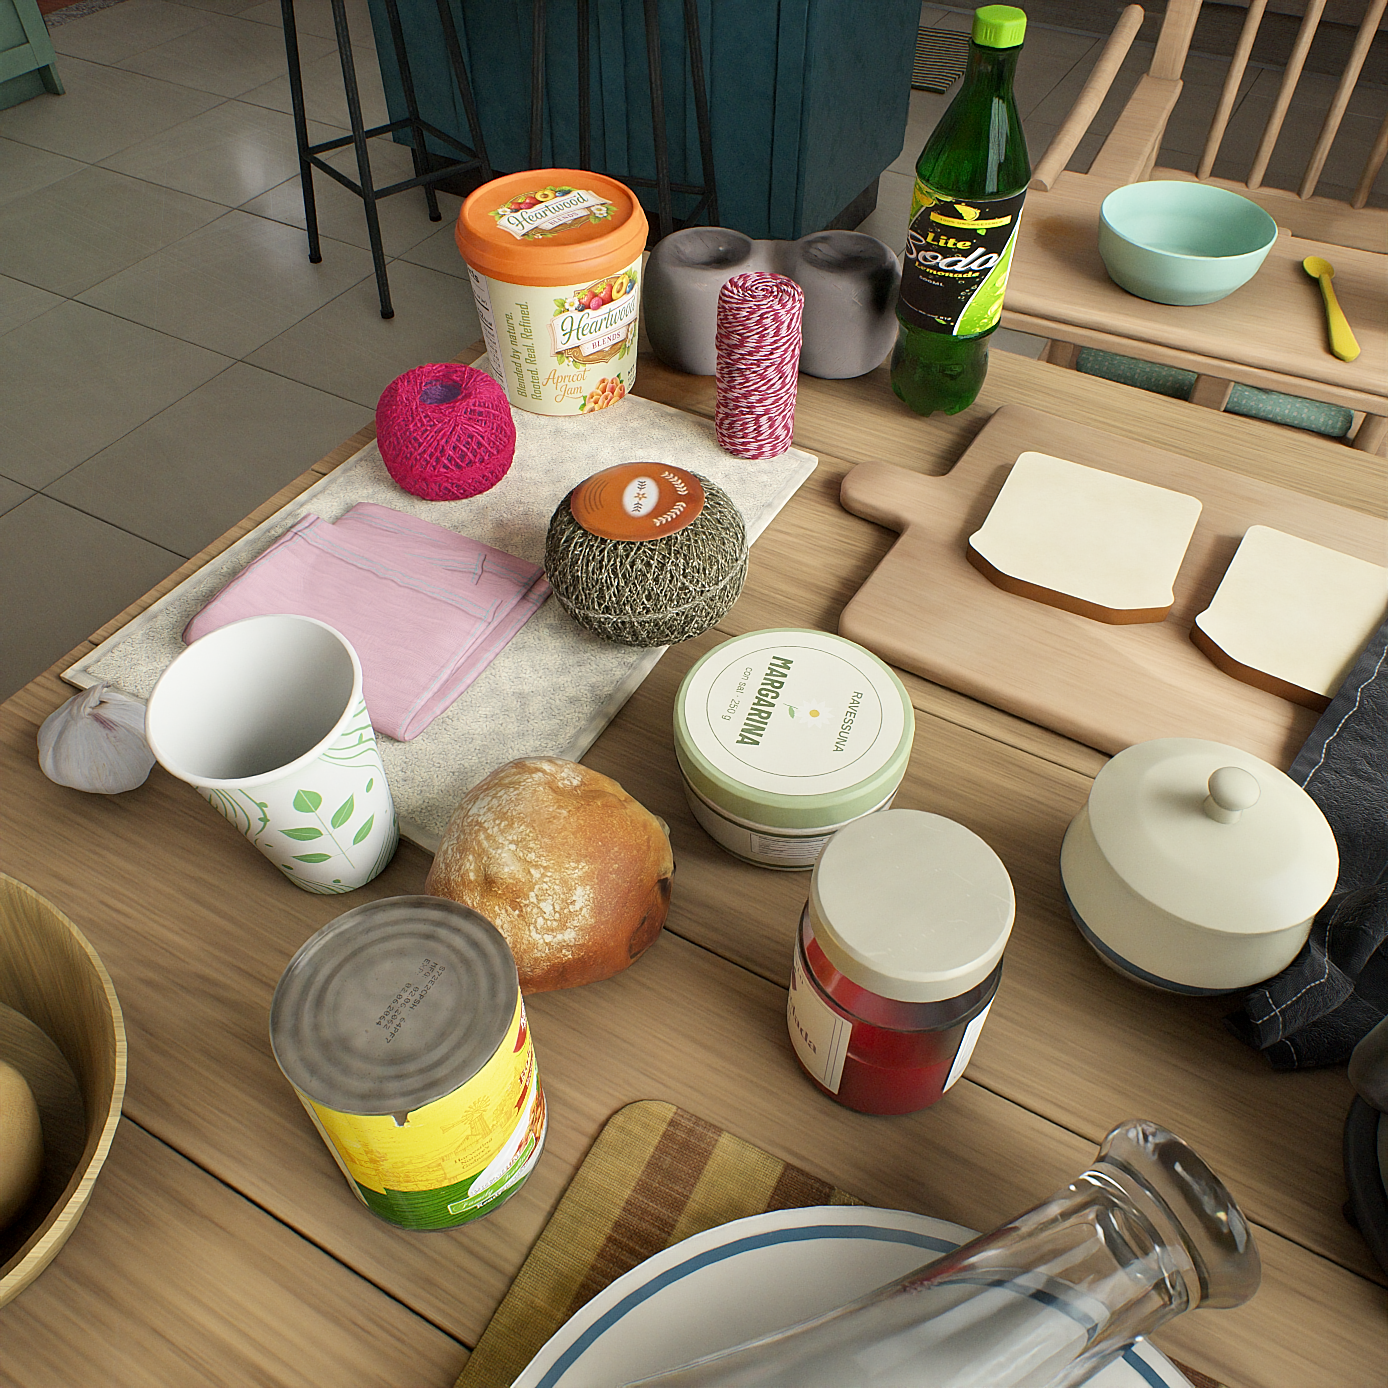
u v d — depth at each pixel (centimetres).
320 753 41.7
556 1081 44.9
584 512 57.0
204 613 59.2
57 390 209.5
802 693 50.7
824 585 64.2
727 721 49.6
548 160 239.8
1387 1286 40.2
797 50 199.7
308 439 199.9
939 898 38.3
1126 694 56.6
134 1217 41.4
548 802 45.8
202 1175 42.4
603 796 47.4
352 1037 35.5
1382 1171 40.3
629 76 219.4
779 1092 44.6
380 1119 34.0
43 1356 38.4
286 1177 42.4
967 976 36.9
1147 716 55.6
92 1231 41.1
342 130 287.0
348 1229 41.2
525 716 57.0
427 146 254.1
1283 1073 45.3
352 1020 35.9
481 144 221.4
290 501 68.9
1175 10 111.6
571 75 225.3
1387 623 57.8
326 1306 39.5
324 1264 40.4
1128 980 47.2
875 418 75.0
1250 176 117.9
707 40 206.4
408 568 62.2
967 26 339.1
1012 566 61.2
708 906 50.2
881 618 60.1
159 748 42.2
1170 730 55.0
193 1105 44.2
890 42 227.2
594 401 73.7
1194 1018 46.8
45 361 215.9
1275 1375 38.3
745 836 49.2
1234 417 75.3
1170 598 59.6
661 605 56.0
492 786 47.1
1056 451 70.0
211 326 224.6
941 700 58.4
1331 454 72.6
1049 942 49.1
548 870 44.3
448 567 62.7
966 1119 44.0
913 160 277.1
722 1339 37.1
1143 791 44.8
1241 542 64.4
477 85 237.5
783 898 50.5
